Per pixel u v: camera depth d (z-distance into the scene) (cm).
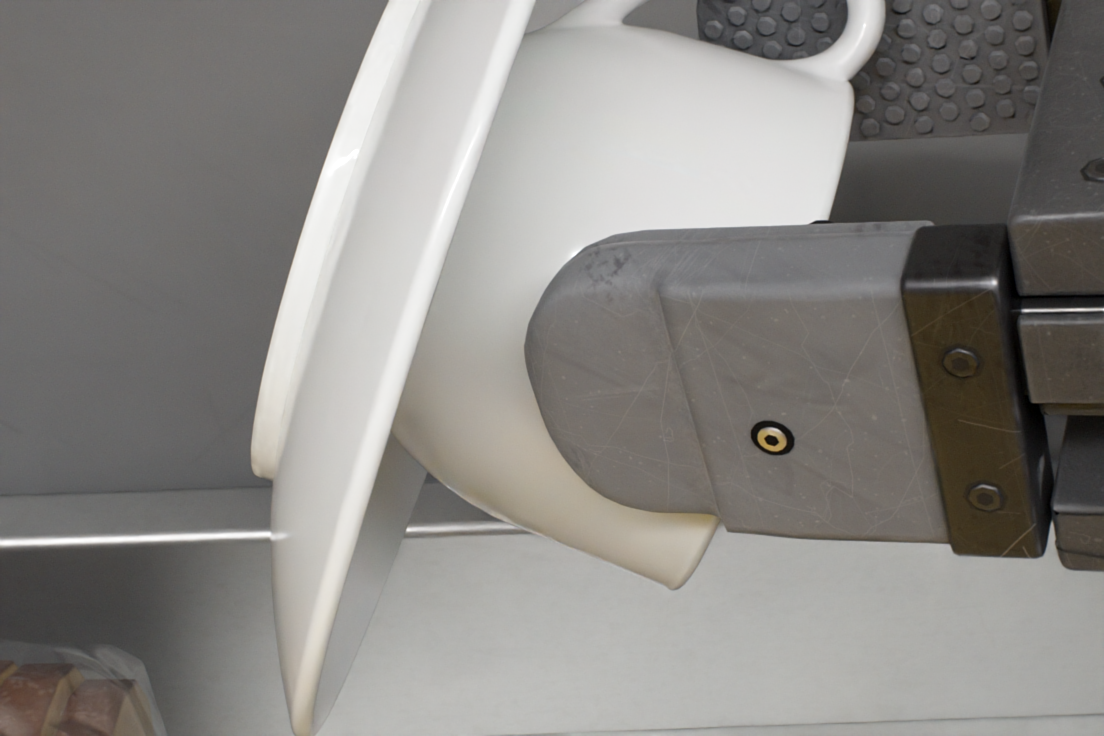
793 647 52.8
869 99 31.5
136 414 49.5
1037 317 22.3
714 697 54.0
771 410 24.3
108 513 49.8
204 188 45.0
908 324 22.7
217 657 52.2
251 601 50.8
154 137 44.1
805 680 53.7
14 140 44.0
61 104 43.4
